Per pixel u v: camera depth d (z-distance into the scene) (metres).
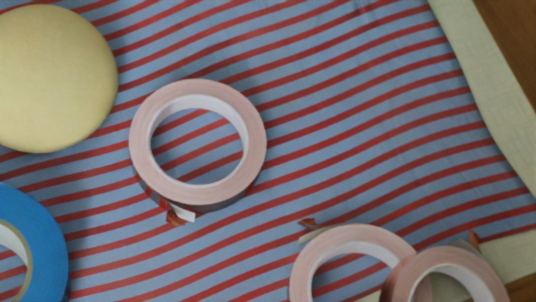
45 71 1.128
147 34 1.190
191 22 1.194
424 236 1.127
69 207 1.136
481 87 1.174
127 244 1.125
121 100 1.169
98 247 1.124
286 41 1.188
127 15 1.197
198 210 1.126
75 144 1.155
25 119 1.125
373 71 1.178
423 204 1.136
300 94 1.171
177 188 1.119
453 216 1.132
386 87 1.173
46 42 1.137
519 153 1.153
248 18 1.196
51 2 1.201
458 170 1.146
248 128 1.137
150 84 1.174
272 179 1.144
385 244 1.103
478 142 1.155
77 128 1.128
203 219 1.132
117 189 1.141
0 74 1.132
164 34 1.190
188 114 1.165
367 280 1.114
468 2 1.202
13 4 1.200
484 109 1.167
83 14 1.197
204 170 1.147
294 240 1.126
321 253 1.100
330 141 1.156
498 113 1.166
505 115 1.165
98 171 1.147
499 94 1.172
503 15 1.572
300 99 1.169
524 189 1.141
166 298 1.109
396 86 1.173
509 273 1.117
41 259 1.069
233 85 1.174
